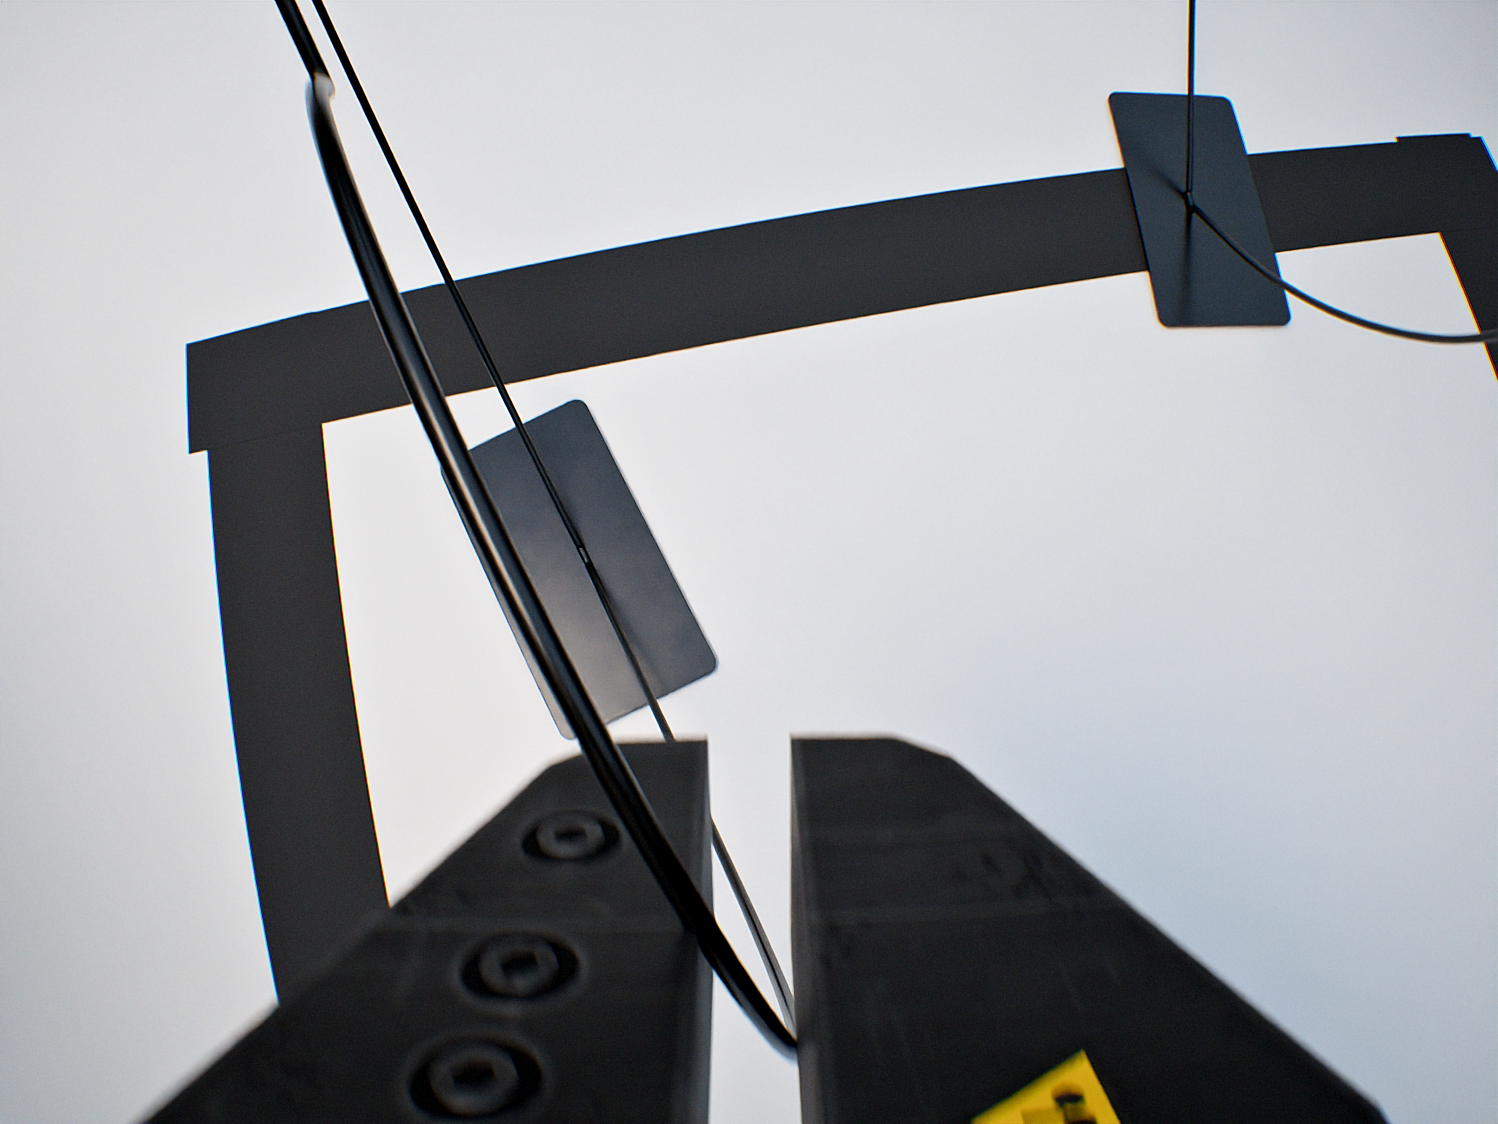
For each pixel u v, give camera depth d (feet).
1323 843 0.982
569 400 1.119
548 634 0.238
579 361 1.129
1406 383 1.110
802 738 0.361
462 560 1.077
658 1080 0.210
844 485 1.090
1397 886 0.966
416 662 1.051
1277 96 1.214
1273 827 0.989
